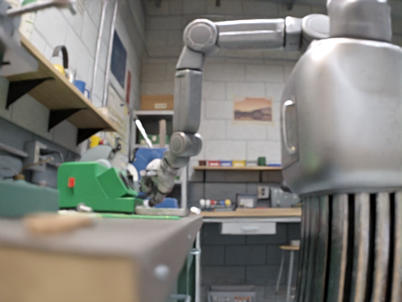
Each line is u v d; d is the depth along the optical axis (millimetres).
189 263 1351
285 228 3480
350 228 626
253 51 3710
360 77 586
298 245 2995
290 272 2901
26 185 349
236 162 3370
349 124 582
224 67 3691
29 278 132
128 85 3102
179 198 3538
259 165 3383
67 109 1496
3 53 387
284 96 794
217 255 3462
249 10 3774
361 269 589
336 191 618
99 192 1063
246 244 3471
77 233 189
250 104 3635
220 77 3678
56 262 133
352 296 583
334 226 621
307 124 630
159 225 351
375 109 580
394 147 571
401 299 572
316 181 633
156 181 1099
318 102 609
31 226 139
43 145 1334
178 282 1002
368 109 580
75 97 1344
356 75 588
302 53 996
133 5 3110
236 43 978
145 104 3300
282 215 2797
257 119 3615
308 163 631
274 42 961
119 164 1342
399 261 585
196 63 1001
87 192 1064
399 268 583
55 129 1577
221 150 3587
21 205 334
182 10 3738
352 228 624
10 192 312
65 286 132
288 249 2981
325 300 636
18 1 868
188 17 3775
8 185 308
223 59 3704
